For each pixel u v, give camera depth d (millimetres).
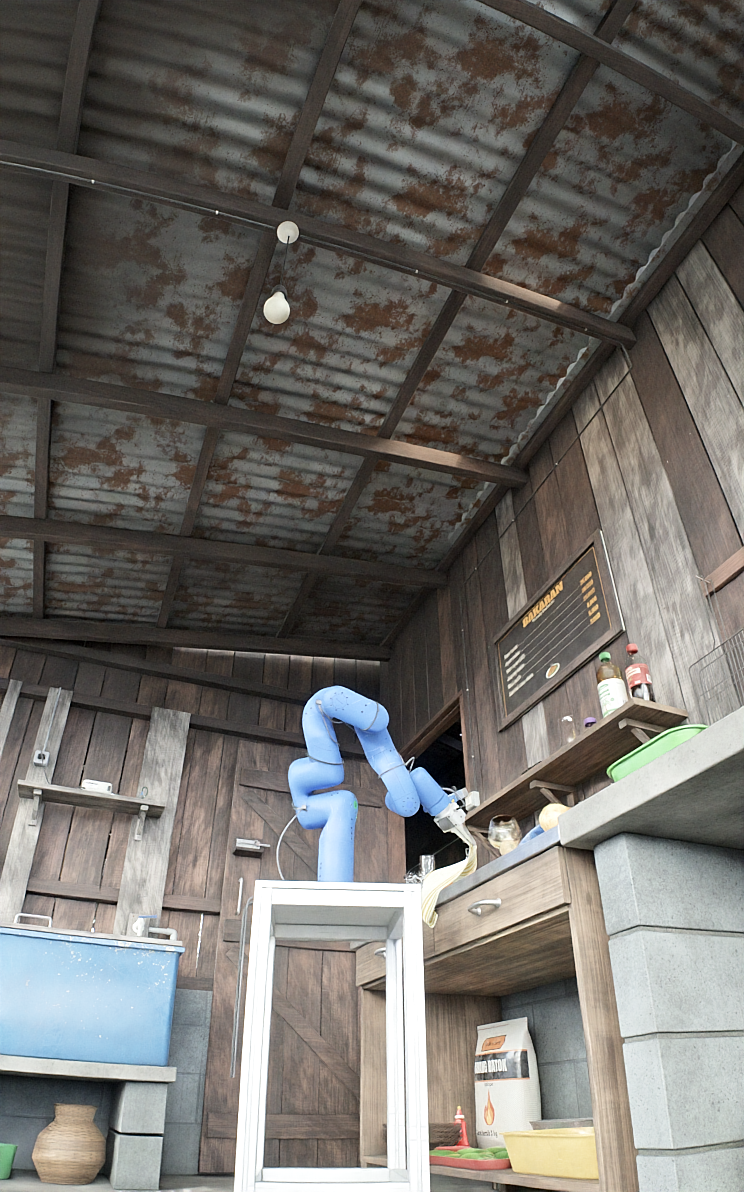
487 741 3046
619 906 1357
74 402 2403
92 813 3386
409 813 1936
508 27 1694
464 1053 2398
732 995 1302
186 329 2388
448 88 1832
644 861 1378
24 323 2253
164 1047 2414
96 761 3519
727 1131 1152
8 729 3341
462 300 2410
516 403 2956
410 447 2962
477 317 2558
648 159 2080
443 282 2245
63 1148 2208
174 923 3289
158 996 2488
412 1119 1407
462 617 3534
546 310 2397
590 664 2471
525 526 3116
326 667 4375
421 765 6941
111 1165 2331
